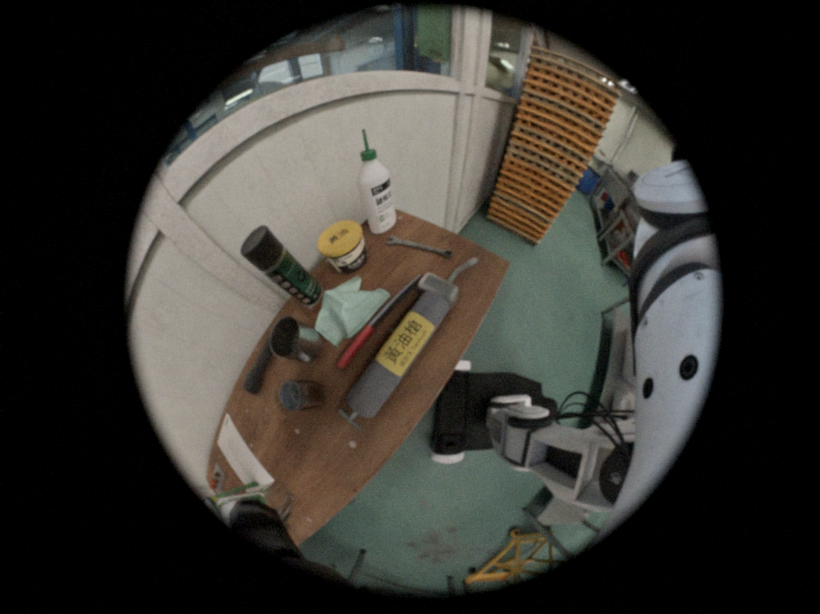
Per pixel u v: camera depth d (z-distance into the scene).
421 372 0.300
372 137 0.331
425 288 0.316
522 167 0.947
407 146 0.452
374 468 0.219
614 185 1.183
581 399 0.875
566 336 1.097
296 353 0.243
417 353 0.277
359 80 0.159
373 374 0.246
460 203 1.138
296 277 0.273
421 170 0.600
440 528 0.516
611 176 1.251
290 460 0.203
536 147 0.814
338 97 0.169
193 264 0.130
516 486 0.648
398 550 0.377
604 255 1.496
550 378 0.976
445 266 0.393
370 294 0.355
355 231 0.330
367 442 0.242
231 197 0.152
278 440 0.220
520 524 0.448
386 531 0.490
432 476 0.737
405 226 0.450
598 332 1.091
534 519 0.374
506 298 1.238
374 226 0.411
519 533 0.390
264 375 0.280
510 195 1.253
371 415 0.232
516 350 1.075
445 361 0.308
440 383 0.291
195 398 0.147
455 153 0.673
